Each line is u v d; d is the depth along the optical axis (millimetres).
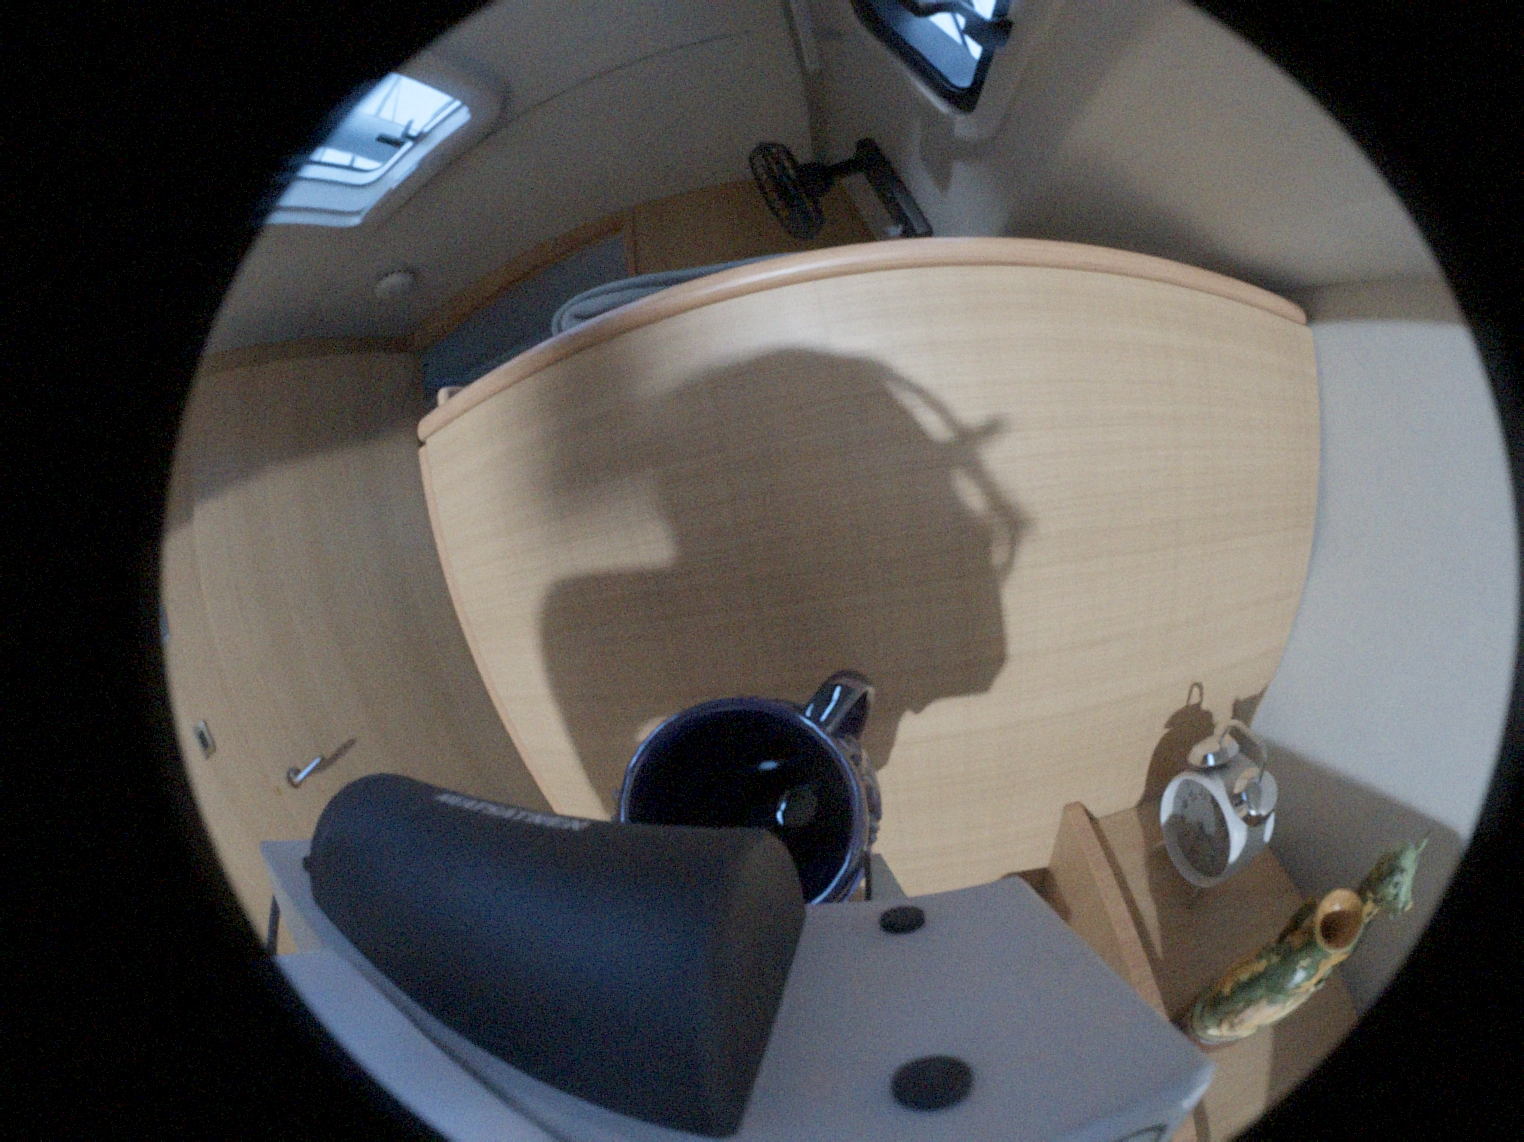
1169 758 293
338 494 497
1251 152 52
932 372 215
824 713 147
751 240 646
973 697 276
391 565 683
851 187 565
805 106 371
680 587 261
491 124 176
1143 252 218
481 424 229
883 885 101
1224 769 199
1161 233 179
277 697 275
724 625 267
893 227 436
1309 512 214
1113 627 256
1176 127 72
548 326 1179
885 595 256
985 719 281
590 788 330
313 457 400
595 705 296
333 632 476
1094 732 283
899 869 339
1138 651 261
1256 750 266
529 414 228
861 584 255
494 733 977
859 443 229
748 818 195
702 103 329
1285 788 211
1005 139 171
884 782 303
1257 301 164
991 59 107
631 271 657
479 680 964
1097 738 285
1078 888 259
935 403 220
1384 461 121
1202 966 138
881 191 413
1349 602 177
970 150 217
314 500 420
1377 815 90
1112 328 196
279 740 252
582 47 125
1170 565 240
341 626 504
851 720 203
